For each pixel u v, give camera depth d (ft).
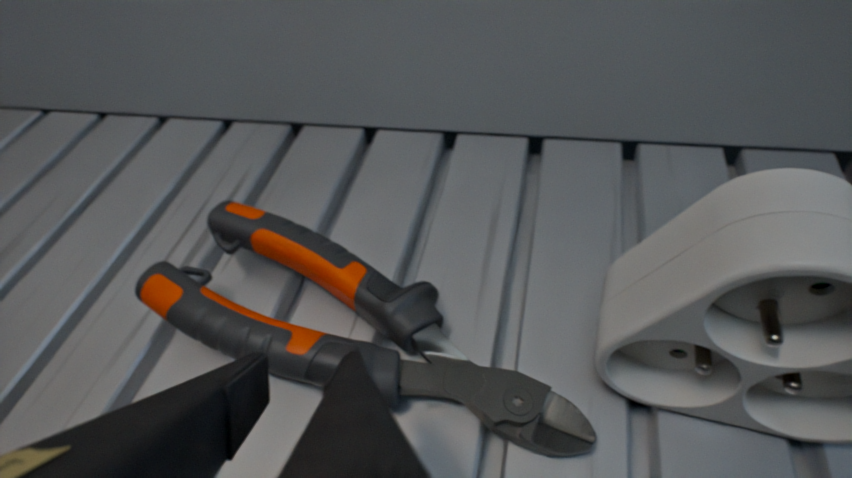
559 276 0.761
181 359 0.739
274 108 1.087
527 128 0.976
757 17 0.745
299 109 1.073
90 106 1.217
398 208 0.896
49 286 0.865
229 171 1.020
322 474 0.247
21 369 0.760
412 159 0.981
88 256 0.902
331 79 0.998
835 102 0.809
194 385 0.391
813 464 0.578
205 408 0.366
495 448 0.646
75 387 0.728
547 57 0.863
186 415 0.342
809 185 0.462
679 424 0.602
